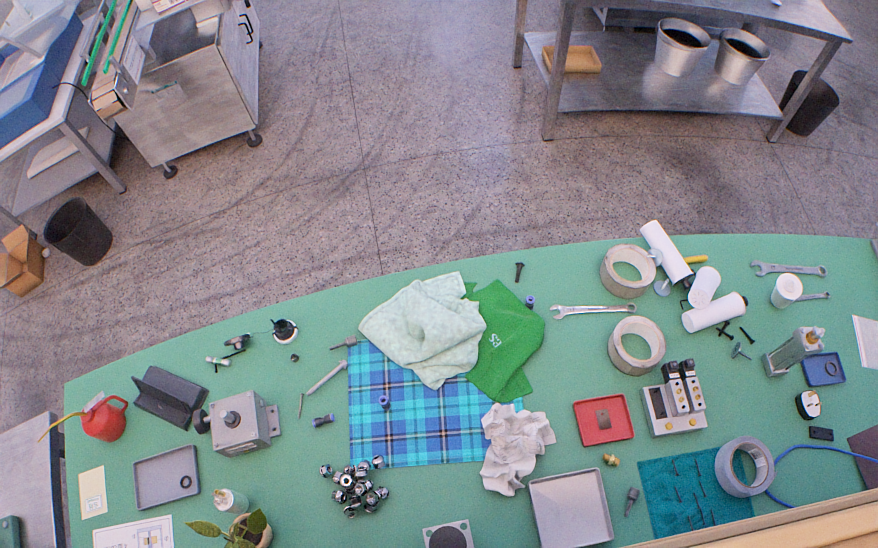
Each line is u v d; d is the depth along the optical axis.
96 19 0.932
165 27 1.268
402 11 1.931
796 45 1.932
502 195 1.868
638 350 1.004
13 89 1.127
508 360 0.983
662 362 1.003
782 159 1.883
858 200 1.876
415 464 0.993
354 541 0.990
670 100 1.686
